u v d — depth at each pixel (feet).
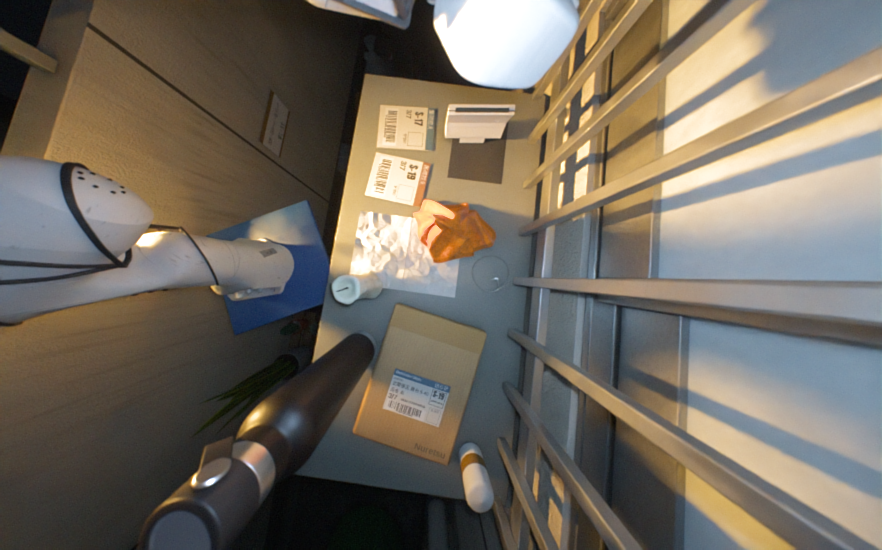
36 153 1.166
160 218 1.689
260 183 2.585
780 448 0.457
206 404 2.289
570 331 0.876
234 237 1.760
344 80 4.227
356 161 1.287
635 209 0.733
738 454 0.513
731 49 0.555
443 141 1.298
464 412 1.153
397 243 1.239
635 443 0.721
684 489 0.599
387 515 4.042
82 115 1.263
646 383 0.713
